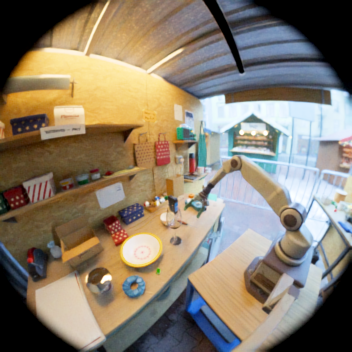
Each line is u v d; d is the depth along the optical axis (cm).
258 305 22.3
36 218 36.4
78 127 38.1
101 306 23.2
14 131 18.7
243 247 51.8
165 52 58.5
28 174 32.4
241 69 65.9
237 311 22.9
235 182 369.5
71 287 25.6
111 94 59.8
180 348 34.6
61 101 38.2
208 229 65.0
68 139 47.3
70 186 44.7
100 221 70.4
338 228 32.4
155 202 92.5
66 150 47.7
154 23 31.9
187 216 79.8
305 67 37.7
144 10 21.6
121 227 67.5
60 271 31.4
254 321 17.4
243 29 28.3
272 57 45.9
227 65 72.7
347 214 32.5
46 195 33.6
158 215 82.8
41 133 26.3
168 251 51.7
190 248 52.7
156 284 35.0
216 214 78.7
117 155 74.6
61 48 26.0
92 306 22.1
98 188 67.3
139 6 18.8
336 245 45.7
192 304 64.4
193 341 39.5
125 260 41.4
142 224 73.1
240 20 24.0
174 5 20.6
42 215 39.4
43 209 40.0
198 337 42.3
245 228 163.4
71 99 42.1
